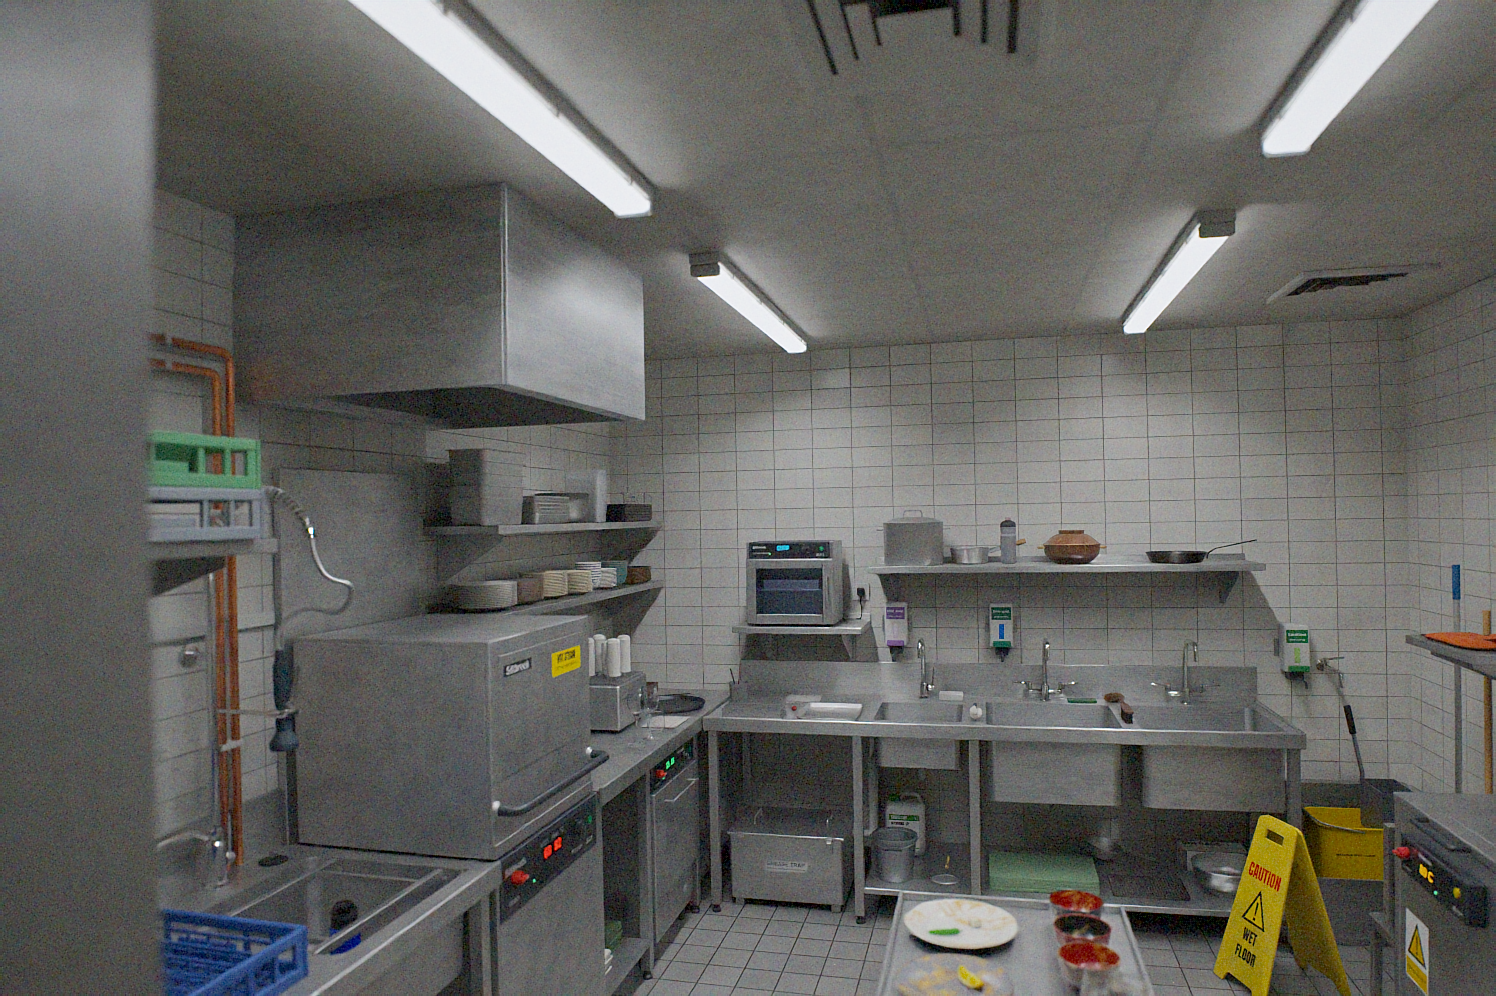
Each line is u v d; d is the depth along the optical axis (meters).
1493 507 3.371
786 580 4.445
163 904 2.162
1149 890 3.842
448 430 3.480
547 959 2.685
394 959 1.959
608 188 2.139
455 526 3.275
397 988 2.078
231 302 2.462
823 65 1.696
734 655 4.816
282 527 2.589
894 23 1.541
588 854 2.982
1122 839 4.362
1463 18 1.546
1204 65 1.725
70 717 0.450
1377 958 3.142
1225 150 2.145
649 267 3.098
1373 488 4.119
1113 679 4.357
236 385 2.457
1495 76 1.760
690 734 3.973
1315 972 3.430
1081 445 4.420
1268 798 3.643
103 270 0.473
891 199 2.463
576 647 2.956
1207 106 1.906
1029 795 3.861
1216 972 3.443
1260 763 3.648
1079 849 4.363
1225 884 3.863
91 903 0.457
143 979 0.484
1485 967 2.250
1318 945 3.317
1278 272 3.284
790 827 4.238
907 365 4.616
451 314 2.305
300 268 2.412
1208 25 1.579
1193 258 2.821
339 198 2.358
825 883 4.098
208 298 2.386
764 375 4.788
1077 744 3.812
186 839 2.172
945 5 1.509
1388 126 2.005
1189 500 4.304
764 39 1.615
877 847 4.053
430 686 2.481
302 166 2.136
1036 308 3.835
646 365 4.940
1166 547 4.327
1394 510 4.098
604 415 3.212
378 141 2.009
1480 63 1.708
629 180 2.176
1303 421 4.190
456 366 2.300
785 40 1.577
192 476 1.700
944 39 1.581
